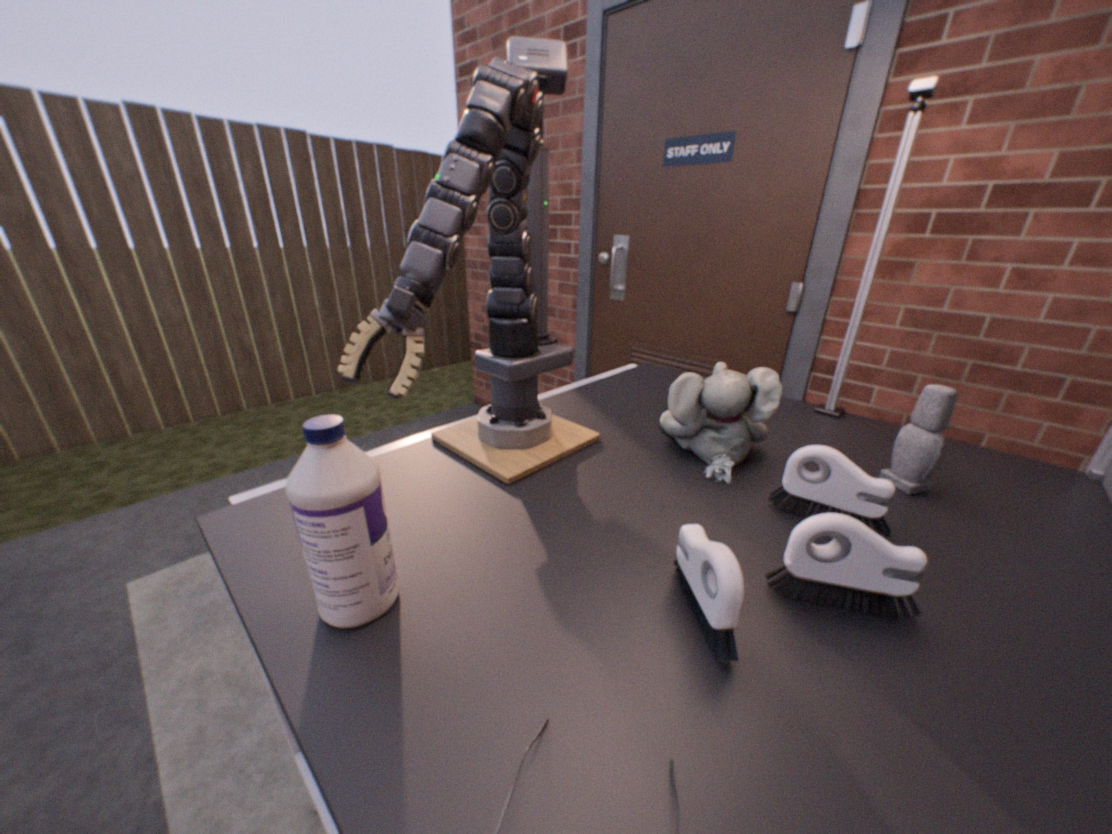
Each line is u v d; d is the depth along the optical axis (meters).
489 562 0.608
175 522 1.917
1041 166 1.128
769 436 1.016
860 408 1.561
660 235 1.911
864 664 0.478
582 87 1.975
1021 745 0.406
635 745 0.396
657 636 0.504
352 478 0.446
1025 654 0.496
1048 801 0.365
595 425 1.045
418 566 0.597
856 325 1.060
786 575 0.551
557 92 0.753
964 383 1.348
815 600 0.561
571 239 2.257
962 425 1.379
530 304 0.811
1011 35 1.104
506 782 0.367
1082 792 0.372
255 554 0.609
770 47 1.455
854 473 0.658
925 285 1.348
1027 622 0.538
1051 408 1.234
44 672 1.273
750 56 1.501
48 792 1.009
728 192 1.670
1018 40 1.098
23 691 1.220
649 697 0.438
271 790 1.025
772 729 0.412
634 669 0.465
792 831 0.342
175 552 1.745
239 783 1.036
